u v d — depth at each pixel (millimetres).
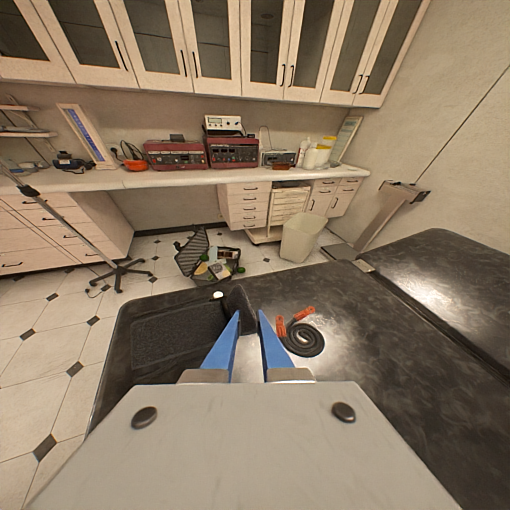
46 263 1378
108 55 963
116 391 389
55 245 1284
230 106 1334
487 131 920
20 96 1027
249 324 172
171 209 1853
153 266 1608
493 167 932
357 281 687
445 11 947
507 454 333
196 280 1349
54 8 722
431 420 367
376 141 1448
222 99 1290
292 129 1584
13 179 773
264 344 110
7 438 736
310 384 64
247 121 1440
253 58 1121
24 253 1264
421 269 686
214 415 51
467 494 295
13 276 1443
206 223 2122
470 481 306
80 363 966
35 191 837
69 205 1106
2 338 1056
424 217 1275
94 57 910
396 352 474
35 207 1061
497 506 287
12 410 805
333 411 52
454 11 919
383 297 630
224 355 96
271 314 554
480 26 859
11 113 1066
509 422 370
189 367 429
